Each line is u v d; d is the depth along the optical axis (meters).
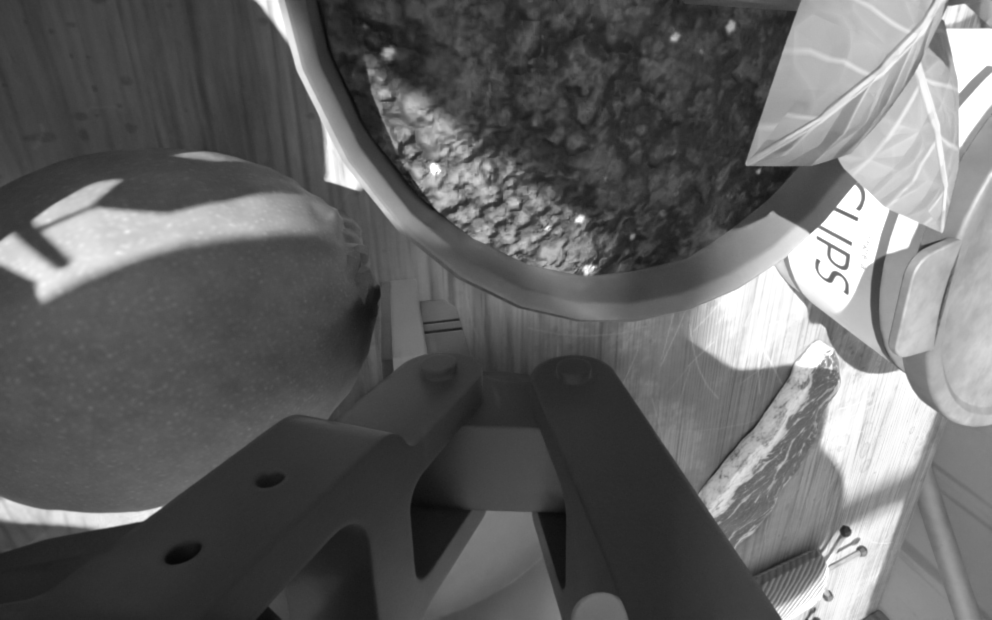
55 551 0.056
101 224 0.086
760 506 0.271
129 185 0.091
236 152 0.132
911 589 0.626
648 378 0.220
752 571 0.313
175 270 0.087
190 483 0.096
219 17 0.121
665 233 0.097
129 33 0.116
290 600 0.068
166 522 0.050
